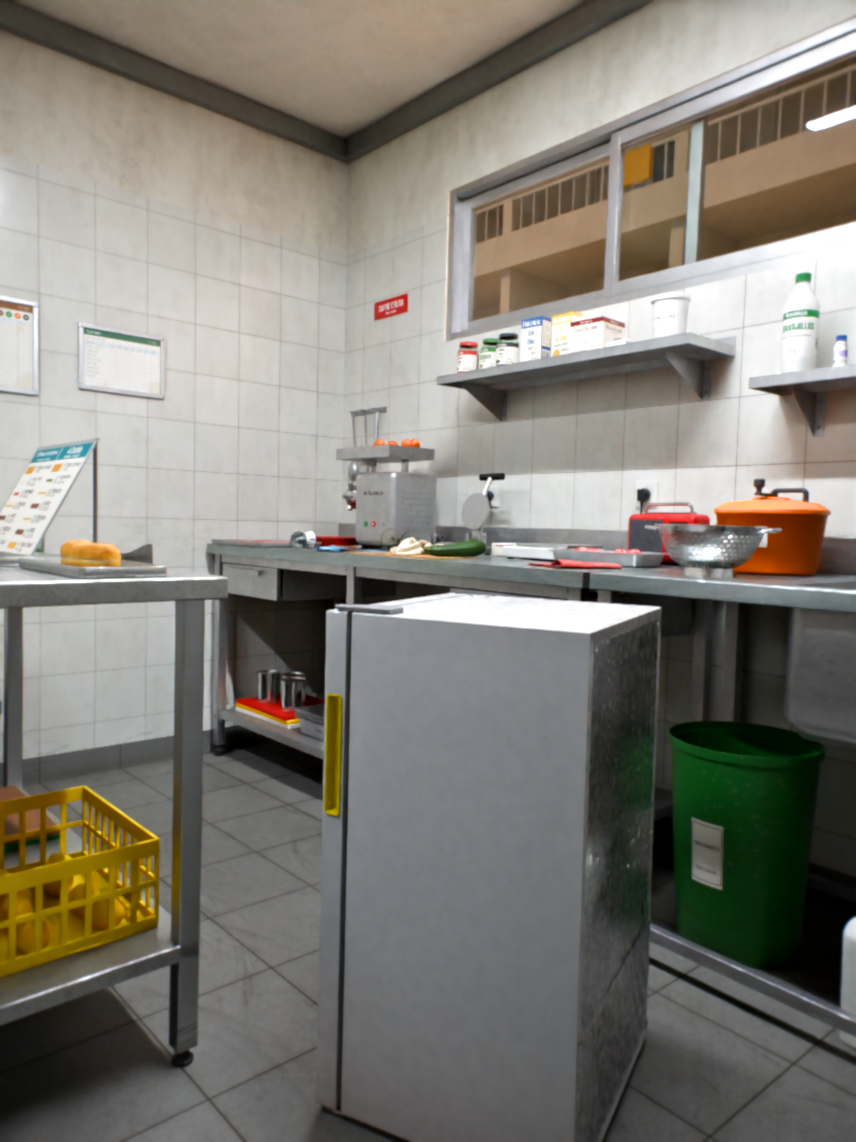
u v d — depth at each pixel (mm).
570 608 1530
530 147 3042
